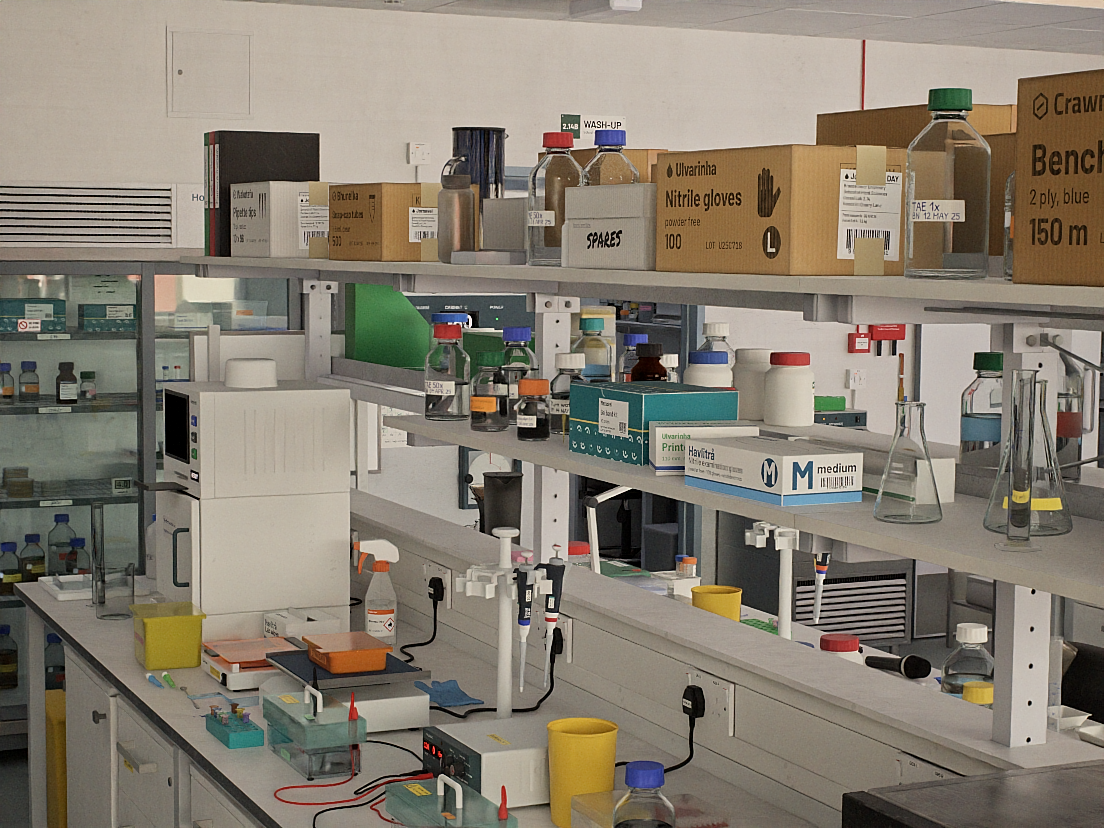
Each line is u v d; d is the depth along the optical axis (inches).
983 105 114.30
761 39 336.15
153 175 294.51
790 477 100.31
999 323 102.84
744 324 339.37
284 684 144.72
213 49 296.52
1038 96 82.04
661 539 348.40
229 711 147.23
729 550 335.85
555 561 135.48
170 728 142.61
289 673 141.94
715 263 106.72
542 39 319.16
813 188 100.86
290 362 213.97
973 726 107.78
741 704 127.23
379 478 275.42
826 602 321.62
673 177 110.25
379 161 309.24
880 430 352.96
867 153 102.19
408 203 157.72
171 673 159.99
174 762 146.64
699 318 335.02
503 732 125.97
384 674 140.05
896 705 112.60
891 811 83.24
